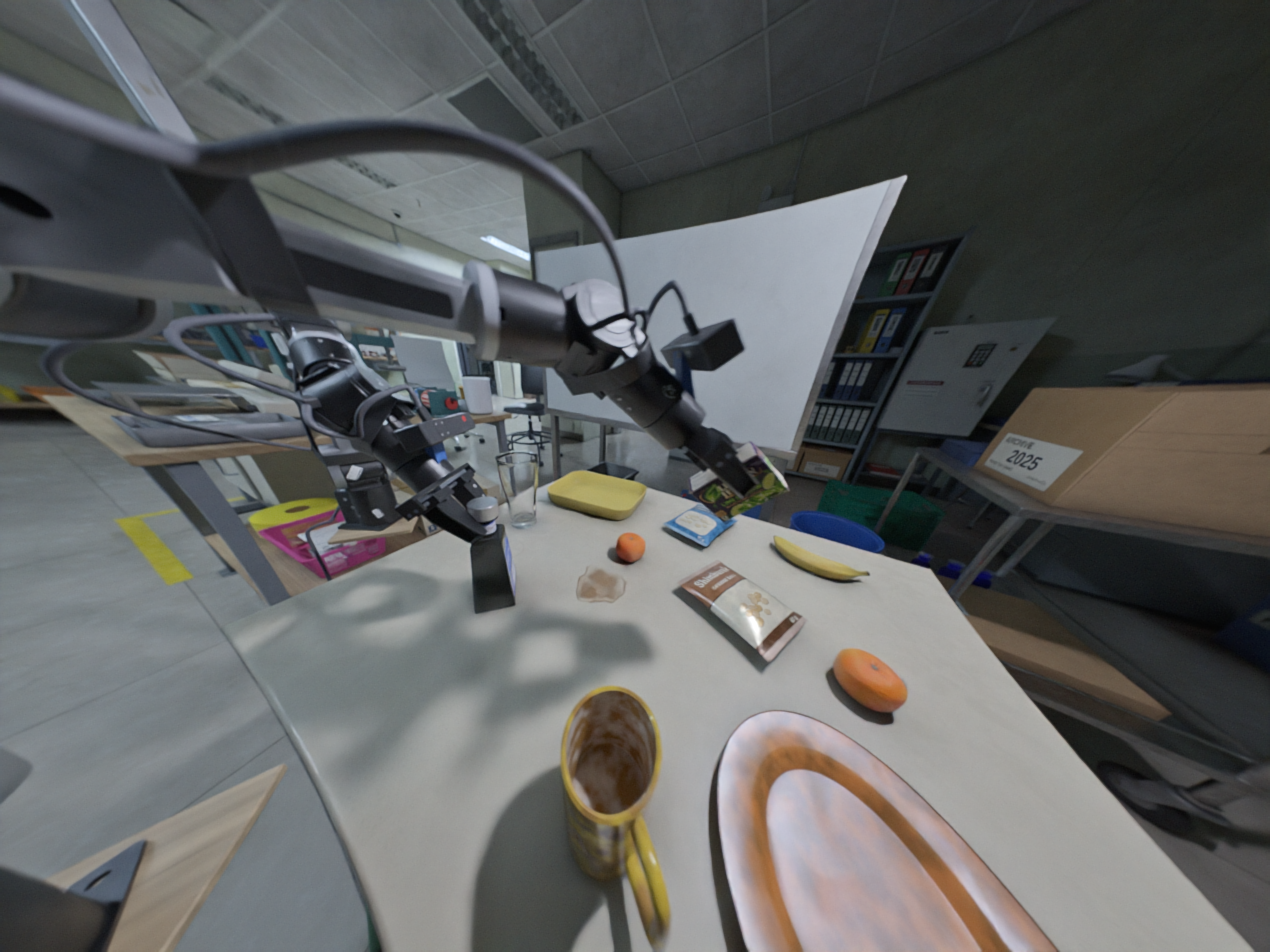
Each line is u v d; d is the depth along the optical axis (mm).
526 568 541
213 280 128
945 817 293
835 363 2685
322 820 776
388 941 222
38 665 1148
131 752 922
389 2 2053
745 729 313
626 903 231
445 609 448
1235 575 1552
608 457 3459
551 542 621
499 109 2550
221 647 1159
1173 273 2148
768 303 893
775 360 930
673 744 310
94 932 228
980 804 305
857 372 2635
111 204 117
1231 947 276
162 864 251
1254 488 721
